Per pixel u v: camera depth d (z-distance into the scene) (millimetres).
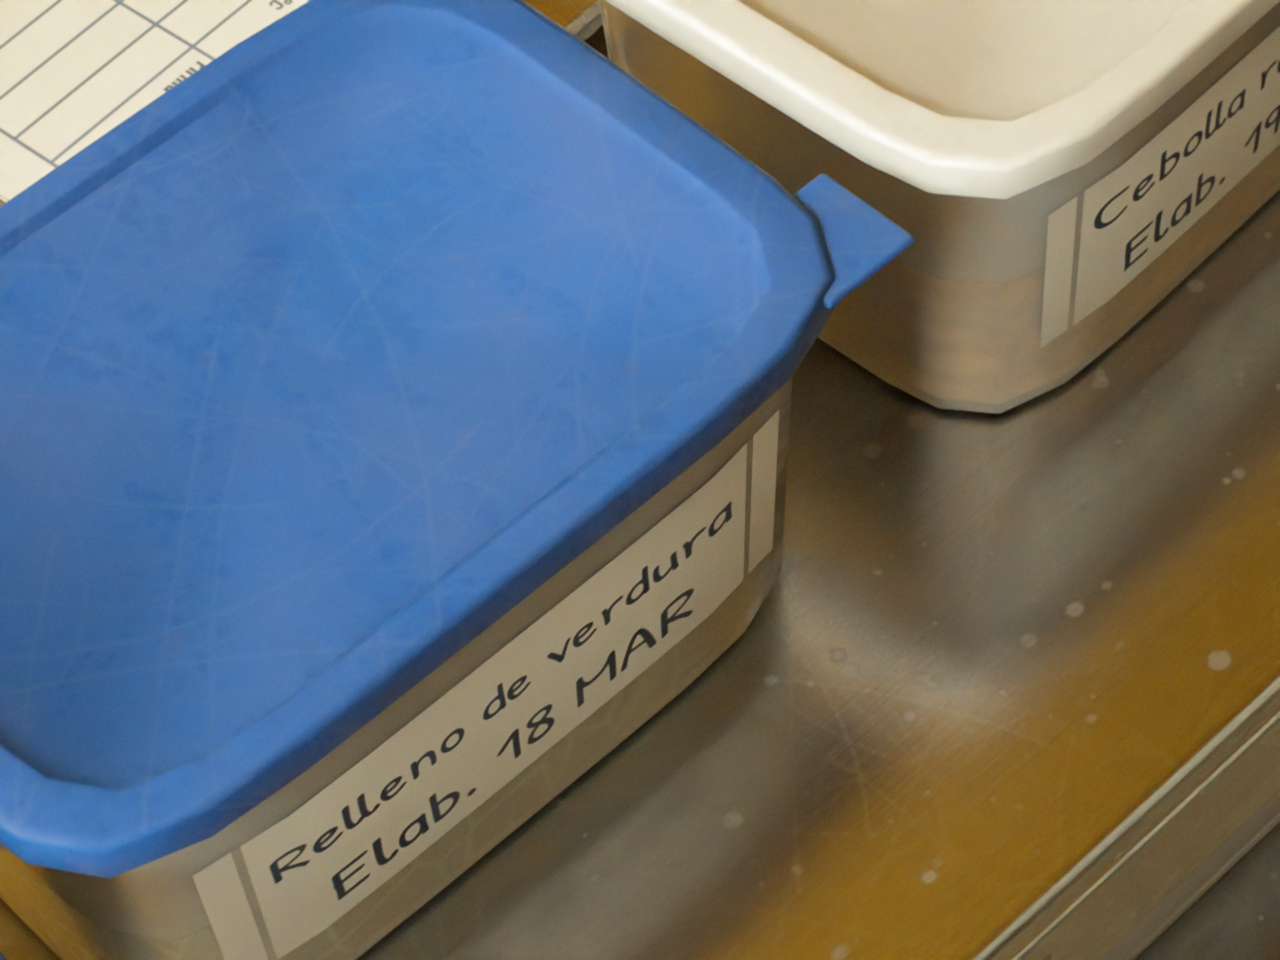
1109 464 634
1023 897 579
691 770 598
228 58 594
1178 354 650
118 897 546
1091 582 618
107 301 563
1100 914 604
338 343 555
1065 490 631
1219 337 652
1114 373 648
